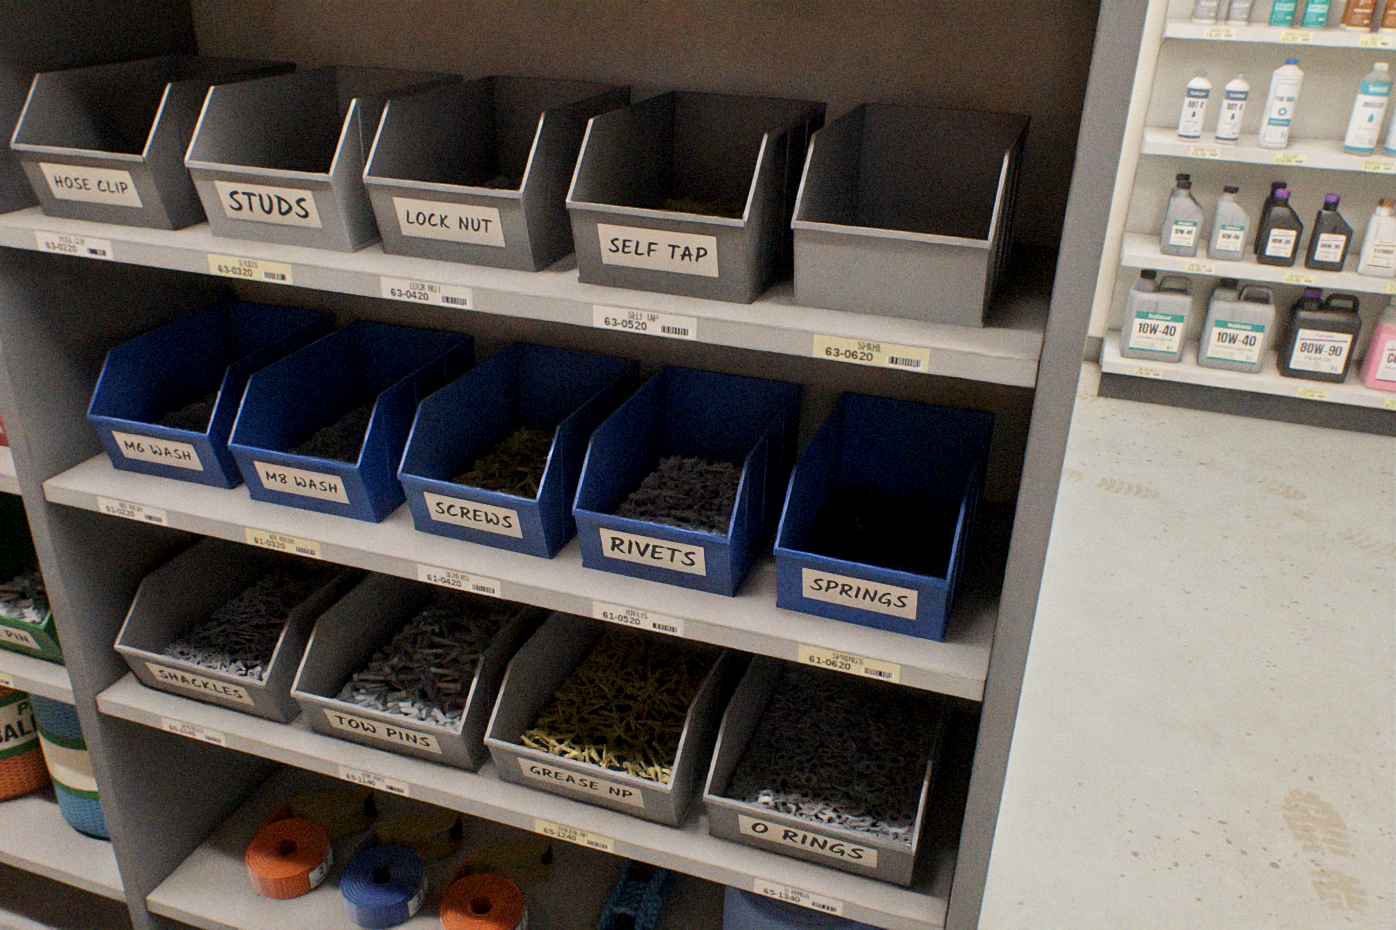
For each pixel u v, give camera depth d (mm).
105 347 1275
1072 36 1033
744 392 1202
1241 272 3662
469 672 1363
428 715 1288
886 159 1068
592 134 935
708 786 1116
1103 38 723
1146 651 2580
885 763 1225
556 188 1002
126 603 1369
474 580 1081
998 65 1063
